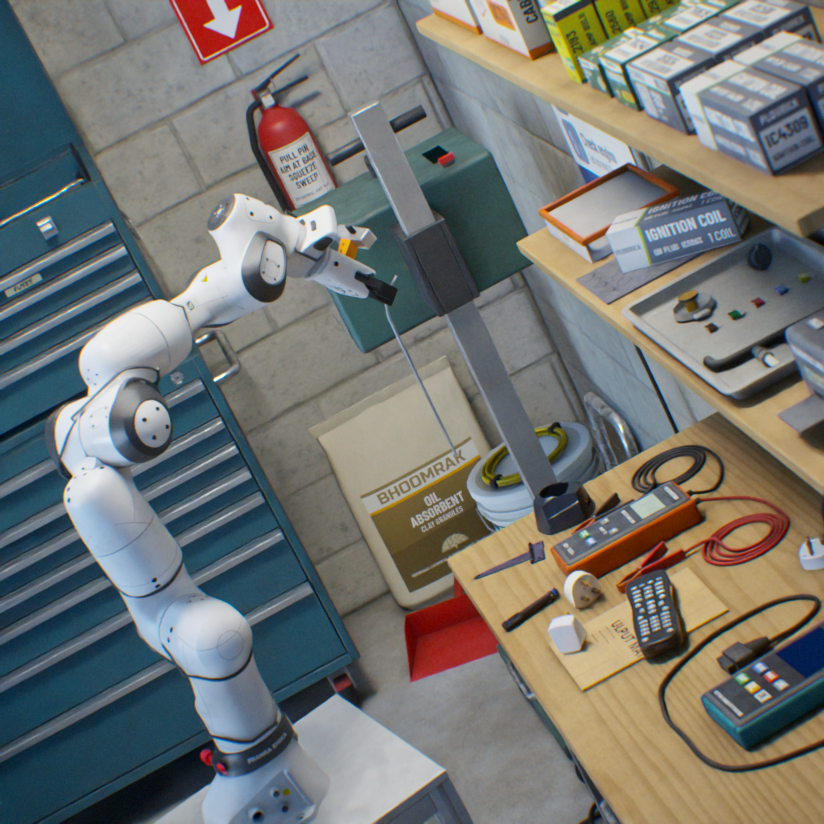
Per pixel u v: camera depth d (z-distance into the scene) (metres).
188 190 5.223
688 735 2.777
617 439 5.354
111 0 5.049
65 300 4.702
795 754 2.630
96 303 4.693
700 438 3.521
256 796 3.226
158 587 3.117
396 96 5.273
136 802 5.267
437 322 5.468
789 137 1.991
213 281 3.367
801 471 2.334
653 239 3.031
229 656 3.094
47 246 4.659
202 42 5.122
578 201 3.351
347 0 5.177
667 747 2.774
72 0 5.030
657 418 4.681
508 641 3.209
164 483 4.825
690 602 3.063
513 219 4.144
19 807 4.994
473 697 4.984
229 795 3.233
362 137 3.916
